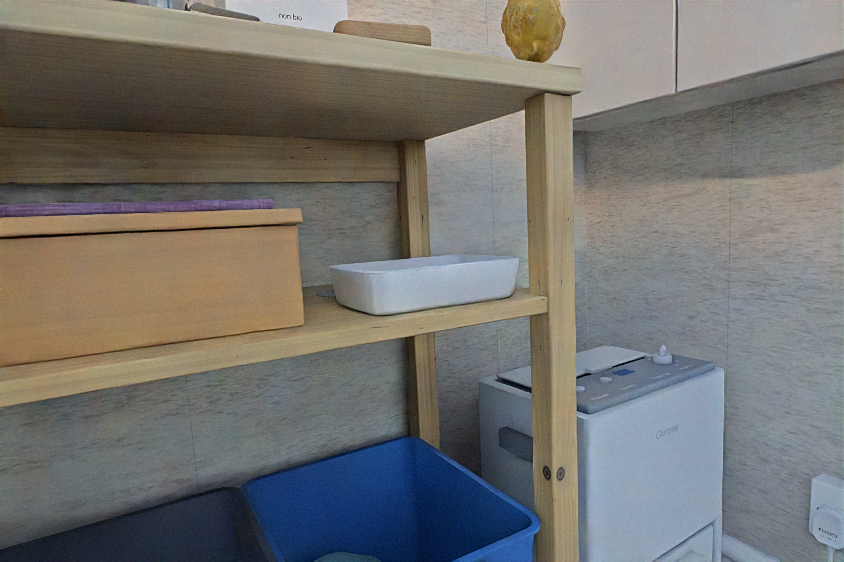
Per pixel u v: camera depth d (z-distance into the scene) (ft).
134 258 1.357
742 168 2.768
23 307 1.255
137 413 2.372
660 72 2.584
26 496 2.187
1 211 1.250
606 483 2.249
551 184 1.866
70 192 2.178
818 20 2.003
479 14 3.128
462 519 2.478
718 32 2.326
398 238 2.974
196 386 2.491
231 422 2.587
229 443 2.590
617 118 3.084
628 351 3.091
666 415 2.464
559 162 1.877
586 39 2.948
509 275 1.892
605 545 2.278
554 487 2.001
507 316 1.829
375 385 2.976
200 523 2.347
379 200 2.895
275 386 2.684
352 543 2.724
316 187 2.708
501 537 2.224
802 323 2.600
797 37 2.069
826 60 2.042
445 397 3.230
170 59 1.288
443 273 1.742
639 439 2.358
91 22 1.119
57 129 2.015
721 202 2.882
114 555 2.181
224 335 1.480
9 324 1.245
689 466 2.613
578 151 3.632
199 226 1.390
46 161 2.005
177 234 1.400
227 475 2.598
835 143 2.405
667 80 2.557
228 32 1.258
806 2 2.031
